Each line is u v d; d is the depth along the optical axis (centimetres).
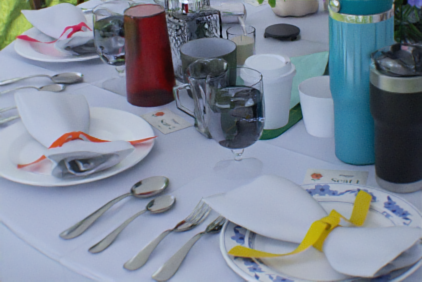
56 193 121.8
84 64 166.8
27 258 112.4
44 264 110.0
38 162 129.2
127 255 106.6
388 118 112.1
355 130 122.1
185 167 127.1
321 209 106.5
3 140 133.7
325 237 102.6
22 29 425.4
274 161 127.2
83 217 115.5
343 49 118.3
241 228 107.6
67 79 160.1
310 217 105.3
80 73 160.3
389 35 118.1
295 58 152.1
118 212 116.3
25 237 111.8
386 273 95.8
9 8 456.7
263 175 111.5
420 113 111.1
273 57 137.5
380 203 110.9
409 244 93.7
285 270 100.7
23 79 161.6
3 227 116.6
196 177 124.2
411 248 98.2
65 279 108.2
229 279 100.9
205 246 107.7
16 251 114.5
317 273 99.7
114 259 105.9
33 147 133.8
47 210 117.5
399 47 114.1
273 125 135.9
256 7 192.1
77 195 121.0
